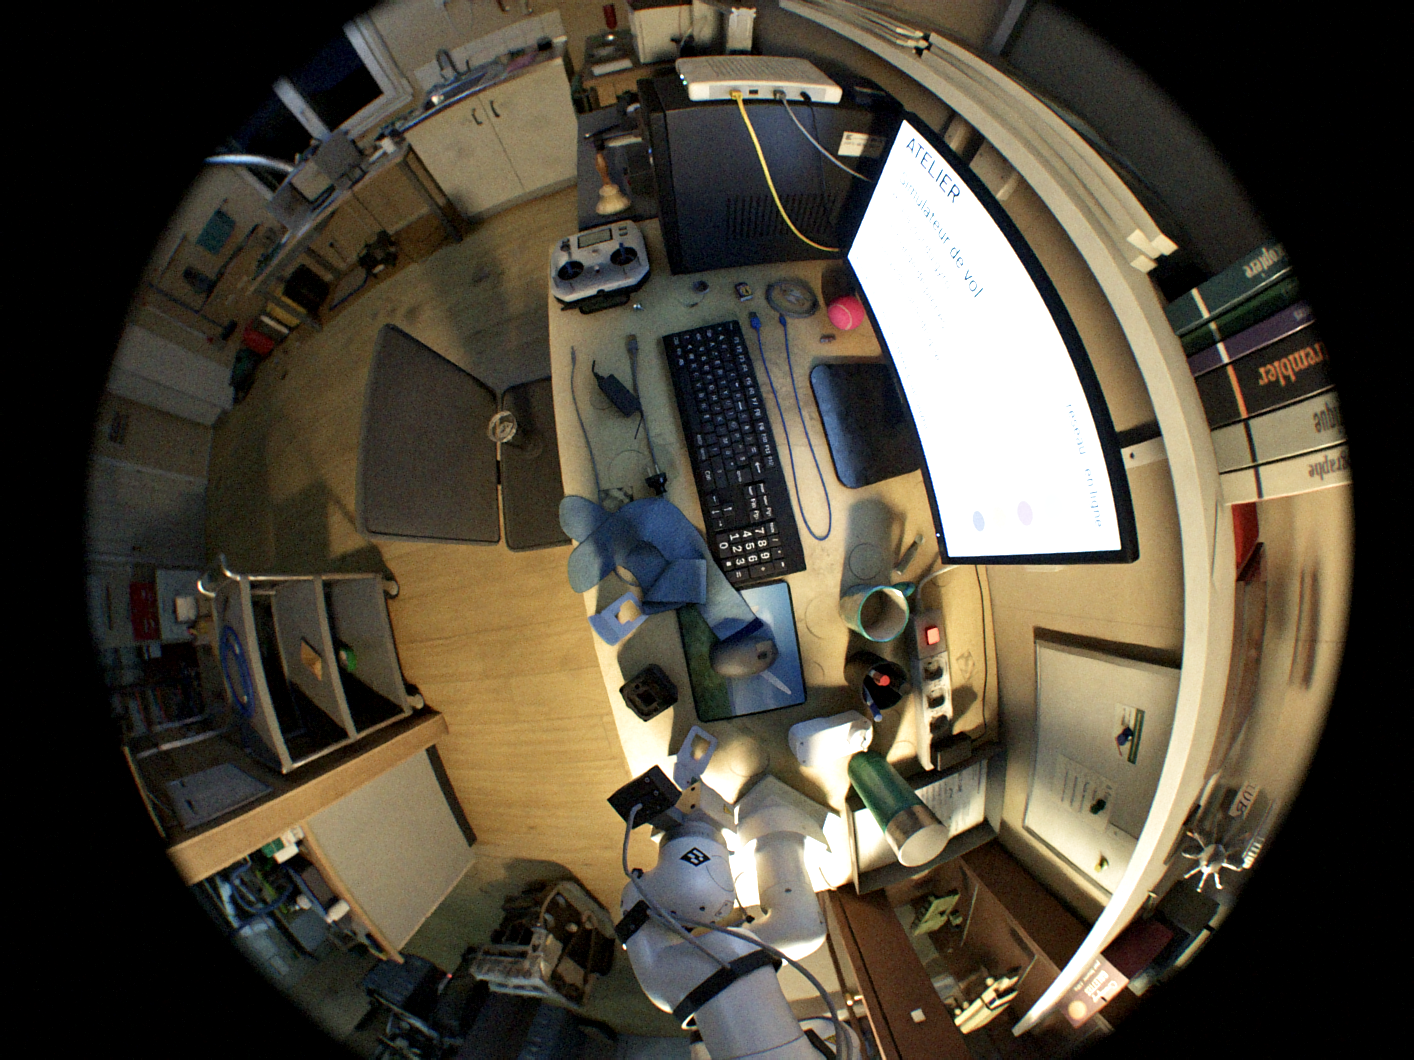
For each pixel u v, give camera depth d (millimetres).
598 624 482
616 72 589
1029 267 193
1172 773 80
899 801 411
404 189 1188
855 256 459
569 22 513
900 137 237
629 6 349
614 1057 821
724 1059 90
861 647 590
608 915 1235
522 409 911
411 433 574
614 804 346
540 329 1408
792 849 460
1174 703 193
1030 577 494
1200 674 78
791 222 514
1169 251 62
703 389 598
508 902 1089
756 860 462
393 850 762
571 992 627
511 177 1225
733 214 483
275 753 497
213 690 537
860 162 372
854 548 600
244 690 493
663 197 424
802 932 289
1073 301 275
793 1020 126
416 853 861
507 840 1262
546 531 893
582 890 1144
